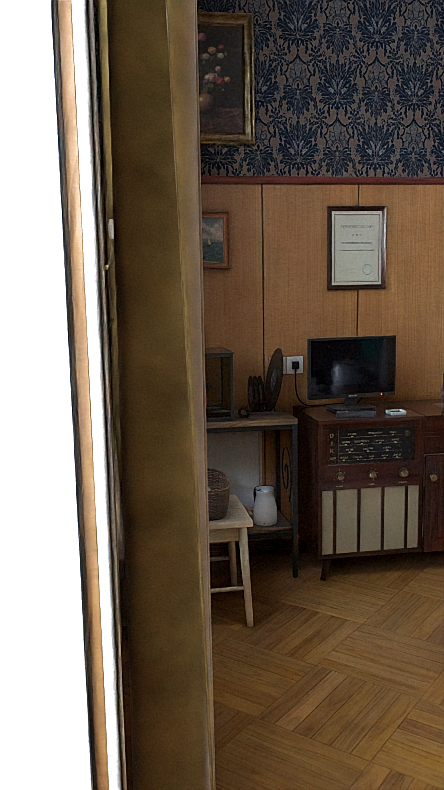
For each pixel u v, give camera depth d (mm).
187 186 1038
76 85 728
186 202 1037
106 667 823
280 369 3356
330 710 2363
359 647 2765
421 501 3387
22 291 735
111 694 829
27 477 764
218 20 3364
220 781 2036
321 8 3443
